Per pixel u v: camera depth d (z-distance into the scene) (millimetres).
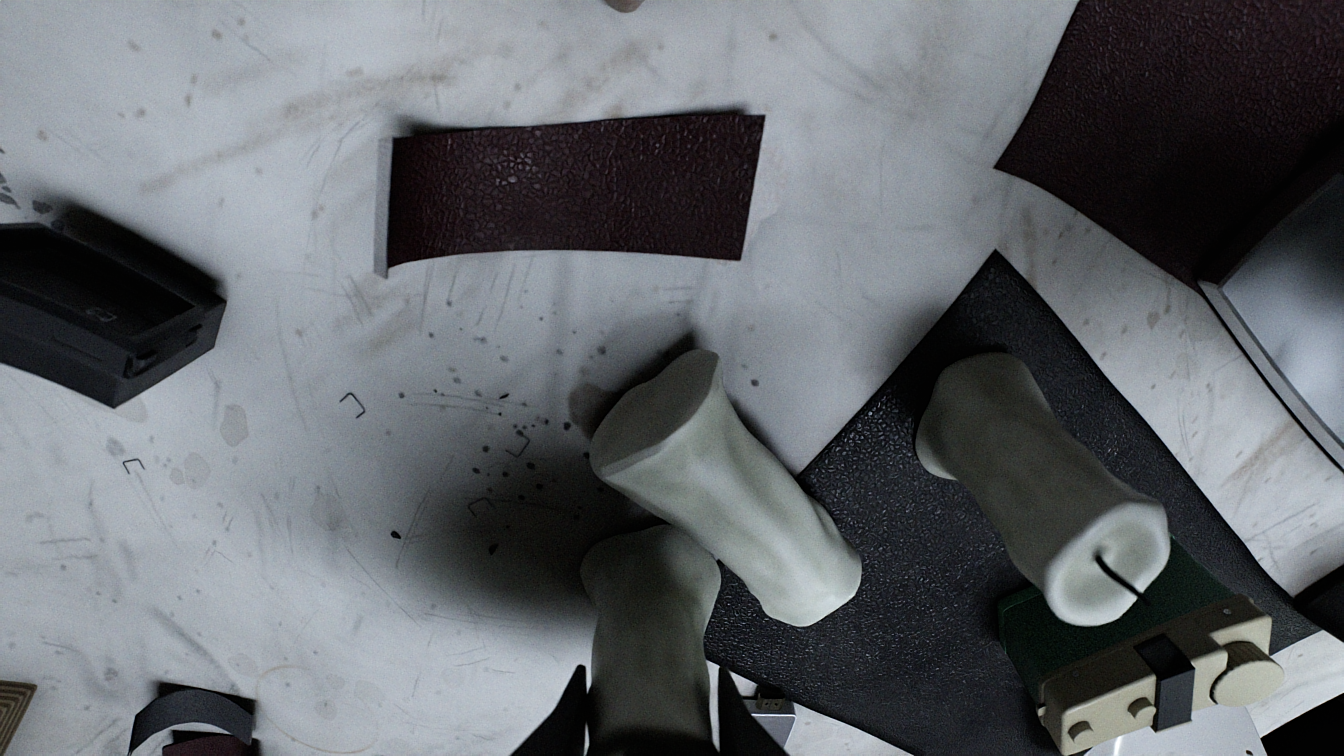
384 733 344
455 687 328
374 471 274
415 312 247
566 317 252
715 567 288
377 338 250
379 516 283
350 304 244
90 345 176
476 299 247
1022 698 360
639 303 251
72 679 318
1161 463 296
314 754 353
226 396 255
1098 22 213
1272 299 244
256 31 200
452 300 246
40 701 323
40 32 197
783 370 265
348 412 262
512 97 219
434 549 291
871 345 263
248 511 279
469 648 316
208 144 214
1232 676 244
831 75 221
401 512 282
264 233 230
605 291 249
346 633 311
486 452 272
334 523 283
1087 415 281
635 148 223
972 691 351
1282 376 261
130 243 226
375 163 224
